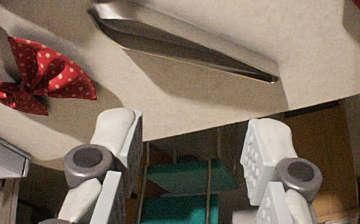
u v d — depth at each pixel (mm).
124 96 234
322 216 1510
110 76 212
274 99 230
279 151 83
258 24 165
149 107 247
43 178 3562
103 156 77
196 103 239
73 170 72
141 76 211
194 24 168
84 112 258
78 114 261
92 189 68
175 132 284
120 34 170
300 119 1847
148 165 1632
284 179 74
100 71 208
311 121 1803
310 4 148
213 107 243
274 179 79
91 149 78
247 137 99
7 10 155
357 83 205
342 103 1742
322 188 1586
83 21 167
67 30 173
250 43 179
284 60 190
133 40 171
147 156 1710
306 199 73
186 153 2598
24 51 177
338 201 1500
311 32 166
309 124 1801
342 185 1529
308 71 198
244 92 224
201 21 166
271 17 159
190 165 1557
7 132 305
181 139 2362
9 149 327
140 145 98
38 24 167
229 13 159
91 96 220
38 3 153
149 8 155
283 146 86
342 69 193
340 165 1588
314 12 153
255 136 91
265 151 85
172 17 161
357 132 2189
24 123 282
